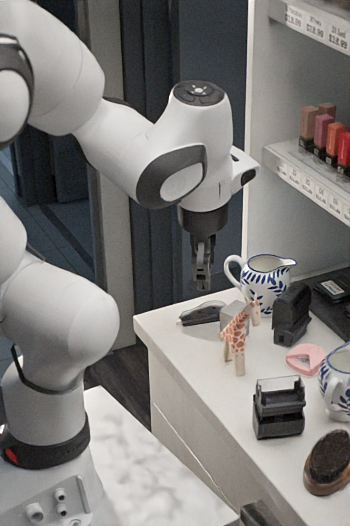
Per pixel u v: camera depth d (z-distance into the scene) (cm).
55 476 133.8
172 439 171.0
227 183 136.4
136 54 255.5
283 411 133.3
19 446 132.4
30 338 118.5
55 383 123.9
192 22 251.0
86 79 107.8
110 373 300.1
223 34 256.4
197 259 143.7
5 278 111.7
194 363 152.4
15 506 133.4
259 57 144.6
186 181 128.7
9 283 119.8
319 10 131.8
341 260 172.9
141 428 154.9
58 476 133.9
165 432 173.5
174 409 165.6
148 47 254.2
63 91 106.1
